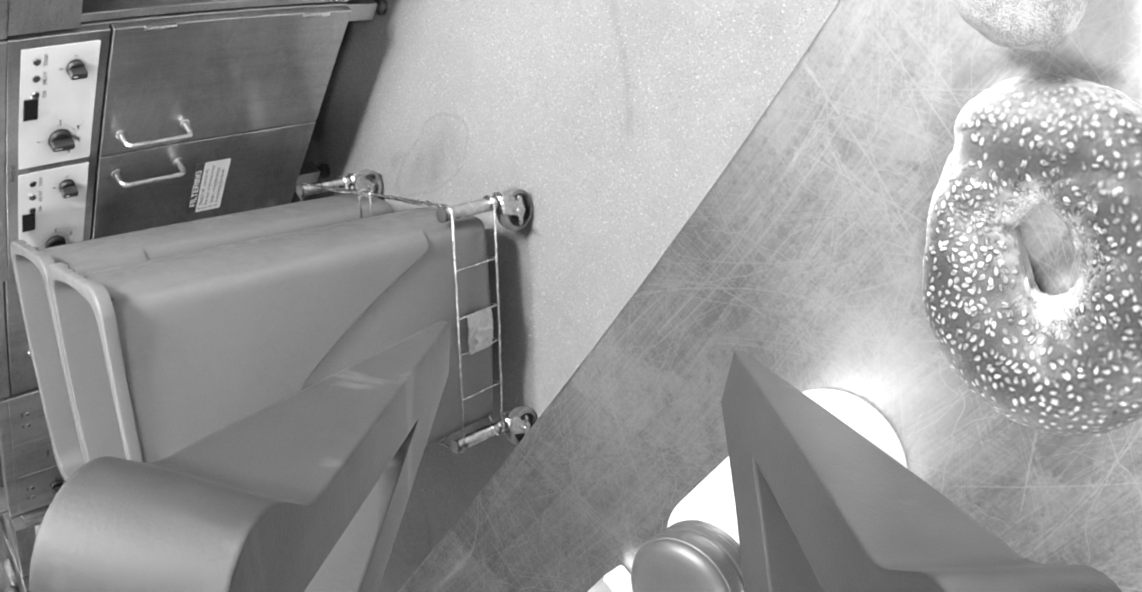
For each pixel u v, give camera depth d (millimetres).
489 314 1591
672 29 1266
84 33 1366
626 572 392
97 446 1418
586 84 1439
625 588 385
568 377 1655
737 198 302
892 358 264
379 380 112
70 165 1575
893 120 244
